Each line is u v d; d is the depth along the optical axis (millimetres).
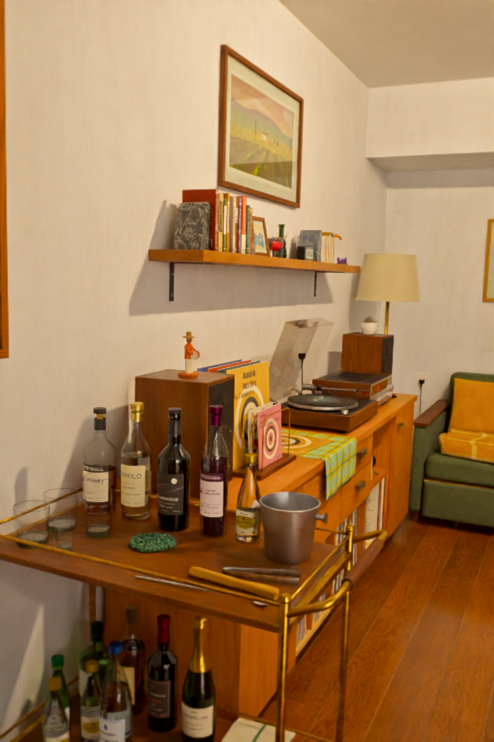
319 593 1360
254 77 2704
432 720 2175
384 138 4137
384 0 2835
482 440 3903
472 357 4610
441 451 3908
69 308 1827
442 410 4328
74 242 1824
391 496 3443
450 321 4647
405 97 4058
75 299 1846
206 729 1658
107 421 2022
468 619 2849
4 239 1566
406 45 3369
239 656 1864
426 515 3916
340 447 2526
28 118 1634
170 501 1635
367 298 3931
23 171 1634
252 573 1422
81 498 1938
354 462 2685
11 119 1586
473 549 3613
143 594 1333
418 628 2765
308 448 2484
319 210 3530
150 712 1718
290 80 3053
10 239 1615
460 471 3798
